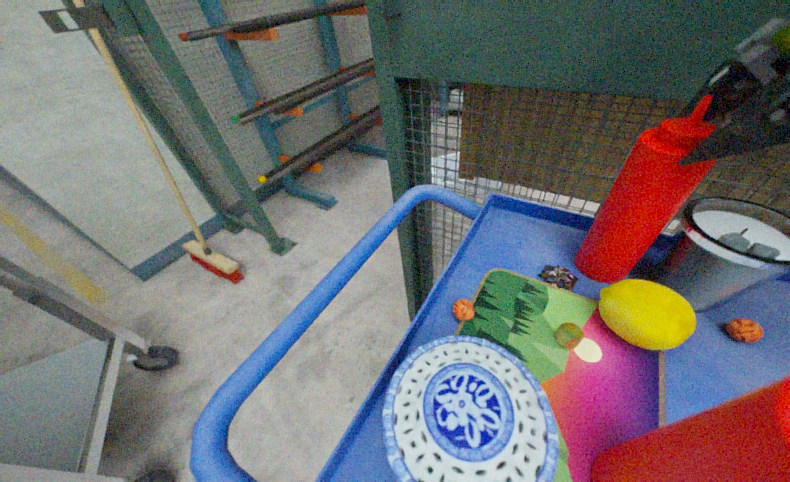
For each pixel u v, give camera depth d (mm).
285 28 1718
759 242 242
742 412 105
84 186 1196
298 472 877
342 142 1791
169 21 1263
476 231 394
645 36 325
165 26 1257
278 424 975
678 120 226
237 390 228
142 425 1003
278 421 981
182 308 1355
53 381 845
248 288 1414
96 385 827
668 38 318
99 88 1146
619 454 176
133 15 828
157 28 872
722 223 261
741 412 106
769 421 94
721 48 304
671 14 305
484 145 616
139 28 848
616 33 335
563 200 1730
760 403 100
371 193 1931
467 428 174
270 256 1565
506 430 174
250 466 896
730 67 214
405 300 1297
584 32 348
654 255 344
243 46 1551
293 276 1449
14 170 1030
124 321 1325
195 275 1503
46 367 878
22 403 805
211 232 1715
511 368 206
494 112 560
